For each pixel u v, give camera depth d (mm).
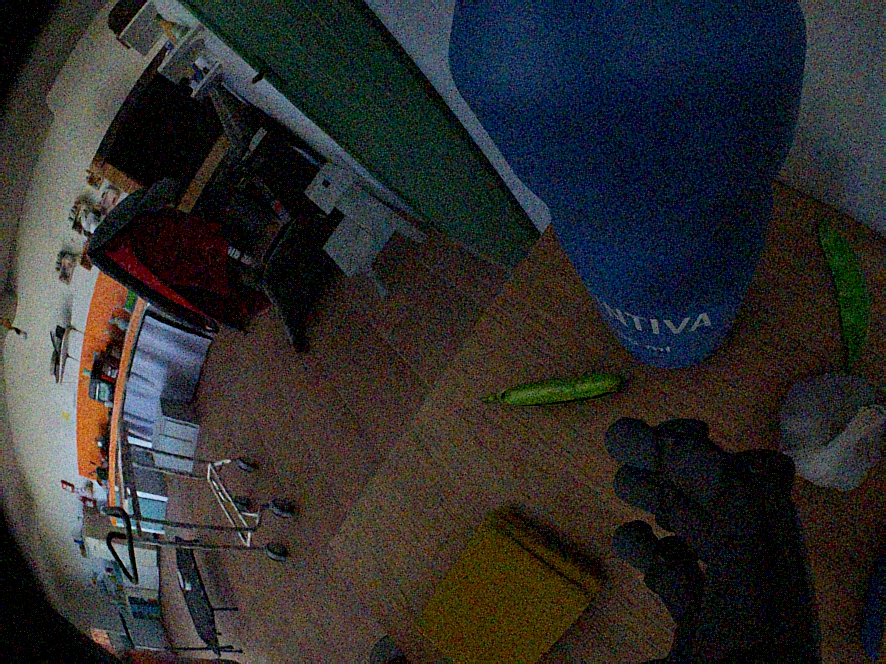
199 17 406
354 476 1258
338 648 953
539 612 134
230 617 1283
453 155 560
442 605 152
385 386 1353
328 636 995
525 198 544
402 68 327
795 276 163
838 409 101
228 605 1330
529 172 63
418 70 337
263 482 1508
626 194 55
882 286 134
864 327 131
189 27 554
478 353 231
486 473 198
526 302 230
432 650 159
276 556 1186
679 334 119
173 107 1666
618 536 78
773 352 157
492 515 170
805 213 171
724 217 60
